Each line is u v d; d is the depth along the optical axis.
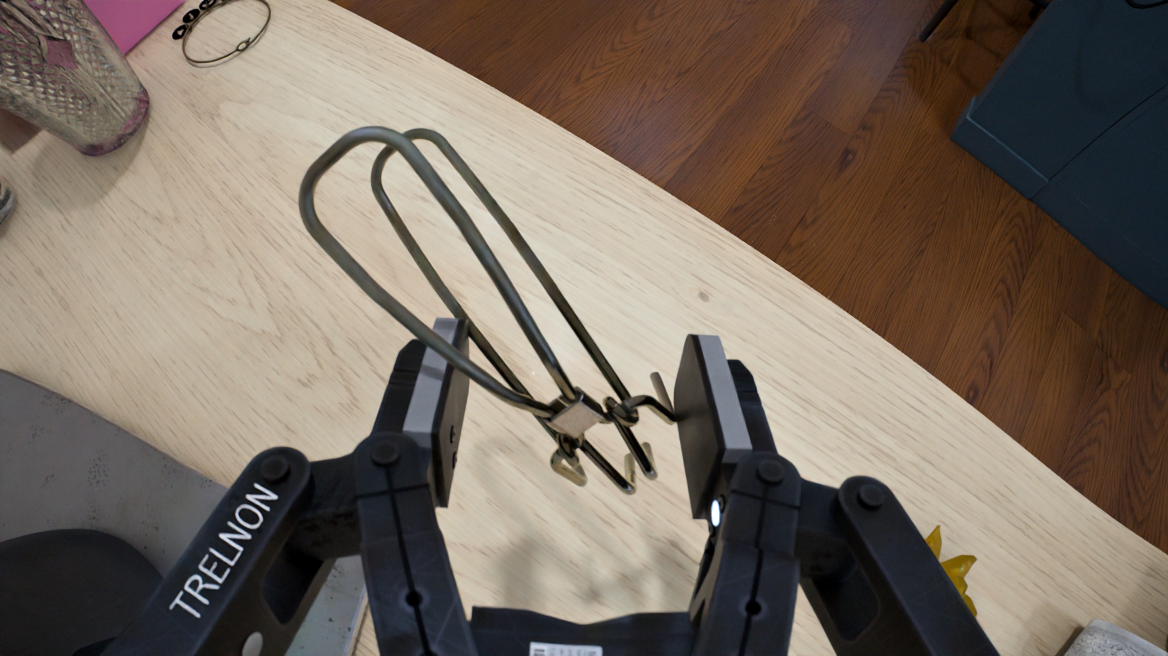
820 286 1.100
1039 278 1.130
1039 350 1.068
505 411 0.259
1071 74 0.908
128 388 0.254
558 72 1.263
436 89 0.321
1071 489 0.249
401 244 0.286
